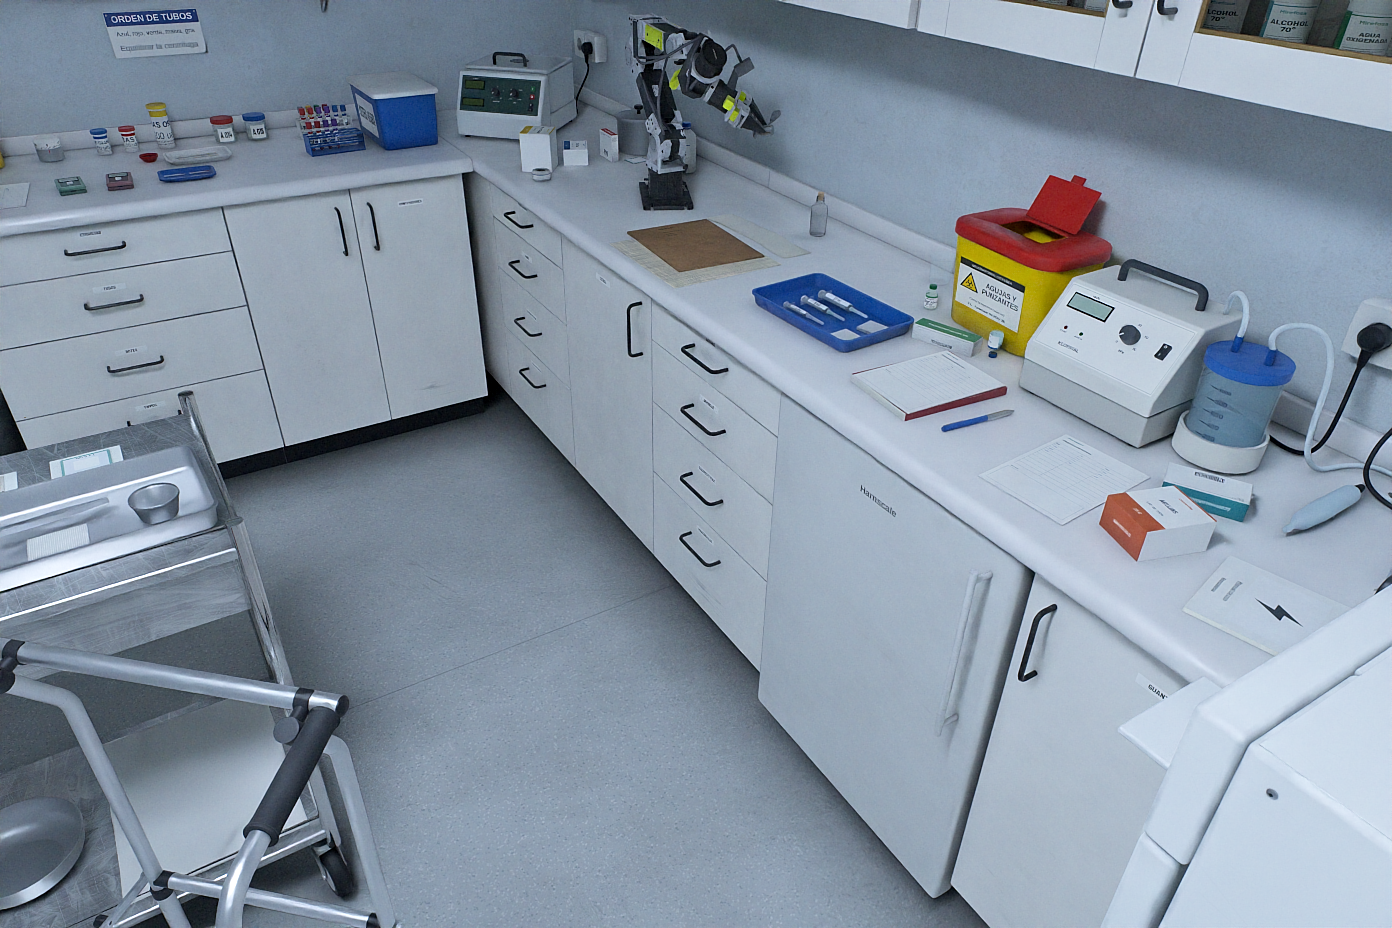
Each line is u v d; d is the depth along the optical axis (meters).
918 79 2.027
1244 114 1.477
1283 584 1.194
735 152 2.687
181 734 1.885
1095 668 1.276
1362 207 1.373
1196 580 1.209
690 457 2.154
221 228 2.531
